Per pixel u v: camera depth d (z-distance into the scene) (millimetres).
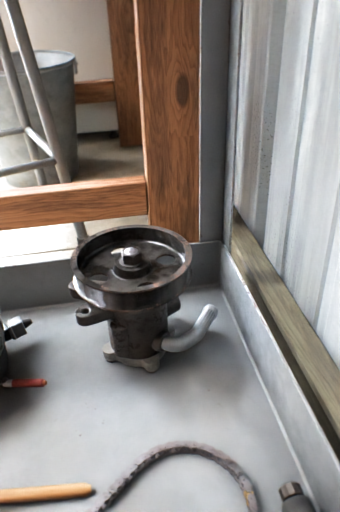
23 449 440
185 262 456
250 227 718
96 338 563
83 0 1272
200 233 599
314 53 456
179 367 519
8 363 533
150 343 499
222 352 536
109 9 1244
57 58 1227
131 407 476
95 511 378
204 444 425
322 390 453
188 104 684
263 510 384
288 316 545
